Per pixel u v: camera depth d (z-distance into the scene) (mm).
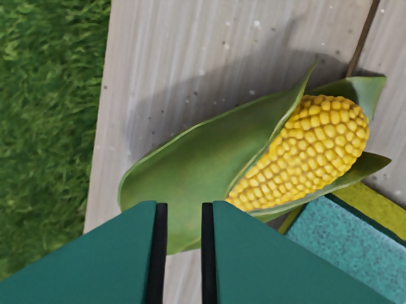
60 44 1237
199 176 260
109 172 349
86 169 1374
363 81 272
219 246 89
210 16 286
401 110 281
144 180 280
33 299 73
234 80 299
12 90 1369
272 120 249
